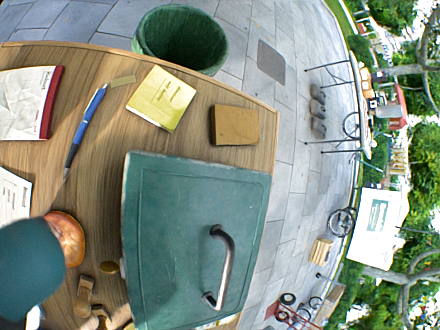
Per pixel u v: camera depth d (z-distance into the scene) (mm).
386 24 8831
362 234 1804
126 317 179
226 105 272
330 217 2404
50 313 89
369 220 1758
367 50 3190
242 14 1157
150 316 127
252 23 1235
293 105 1608
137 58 181
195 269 159
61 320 99
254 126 292
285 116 1527
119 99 177
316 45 2108
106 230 177
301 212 1828
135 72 183
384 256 1398
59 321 96
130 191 121
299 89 1686
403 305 1706
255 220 203
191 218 154
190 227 154
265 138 330
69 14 378
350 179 3210
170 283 142
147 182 129
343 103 2789
